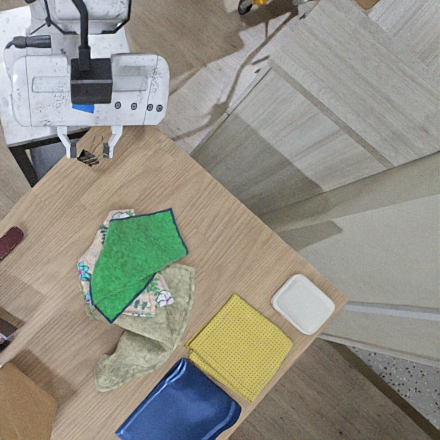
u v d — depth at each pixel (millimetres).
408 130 605
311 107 714
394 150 653
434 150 599
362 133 674
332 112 688
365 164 725
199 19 1503
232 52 1490
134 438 469
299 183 924
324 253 850
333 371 1378
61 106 319
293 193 975
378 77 574
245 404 478
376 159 697
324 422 1361
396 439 1355
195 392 461
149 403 473
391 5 520
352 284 865
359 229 693
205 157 1172
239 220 499
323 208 812
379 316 888
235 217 499
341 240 762
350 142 710
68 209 501
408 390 1371
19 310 489
